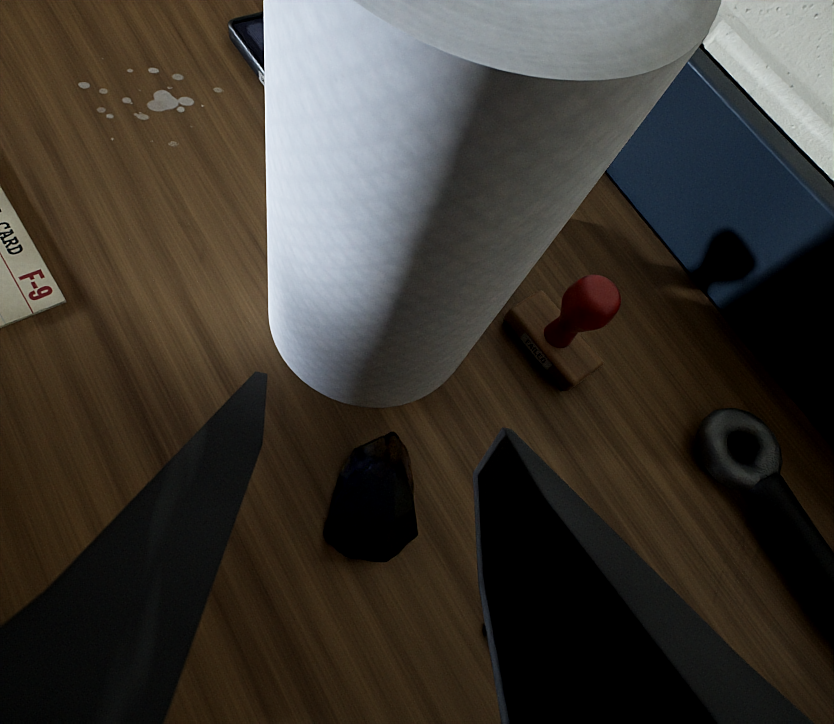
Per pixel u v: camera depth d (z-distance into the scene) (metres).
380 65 0.136
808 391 0.391
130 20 0.415
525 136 0.146
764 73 0.355
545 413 0.356
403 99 0.141
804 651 0.329
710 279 0.417
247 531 0.294
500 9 0.137
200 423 0.311
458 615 0.299
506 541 0.076
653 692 0.053
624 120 0.156
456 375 0.354
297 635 0.280
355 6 0.128
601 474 0.347
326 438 0.322
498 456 0.083
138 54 0.405
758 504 0.345
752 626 0.329
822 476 0.379
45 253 0.332
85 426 0.299
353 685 0.276
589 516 0.070
